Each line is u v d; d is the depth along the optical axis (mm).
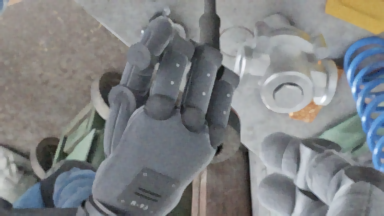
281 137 165
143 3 632
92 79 1980
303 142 159
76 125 2074
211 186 1695
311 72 549
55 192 553
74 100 2069
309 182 152
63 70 1950
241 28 654
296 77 522
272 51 556
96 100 1783
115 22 655
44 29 1806
